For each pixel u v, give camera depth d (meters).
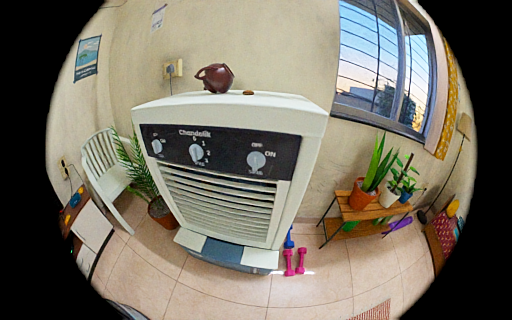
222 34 0.448
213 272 0.601
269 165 0.280
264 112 0.230
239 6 0.361
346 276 0.526
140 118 0.272
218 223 0.477
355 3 0.275
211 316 0.298
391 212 0.529
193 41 0.467
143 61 0.513
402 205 0.552
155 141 0.286
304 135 0.240
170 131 0.274
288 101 0.275
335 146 0.648
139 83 0.594
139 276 0.349
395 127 0.597
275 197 0.336
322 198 0.844
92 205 0.351
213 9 0.369
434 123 0.341
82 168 0.395
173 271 0.520
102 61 0.373
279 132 0.244
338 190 0.792
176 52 0.497
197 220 0.502
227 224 0.448
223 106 0.234
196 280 0.517
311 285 0.529
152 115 0.262
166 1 0.284
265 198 0.343
